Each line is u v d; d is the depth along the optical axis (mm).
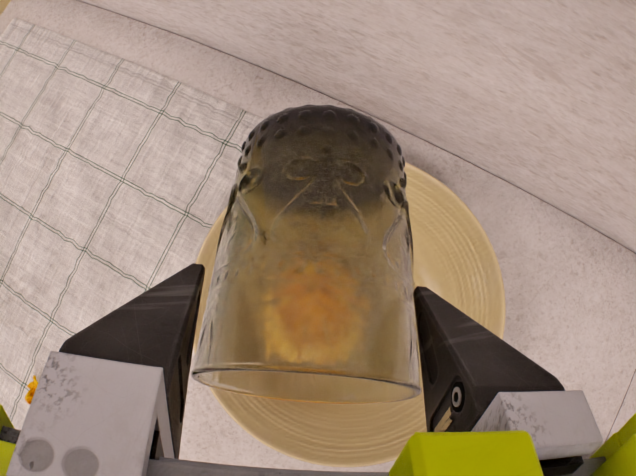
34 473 63
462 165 377
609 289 357
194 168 380
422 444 72
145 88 394
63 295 364
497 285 318
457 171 376
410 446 73
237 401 312
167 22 390
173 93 393
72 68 401
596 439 88
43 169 384
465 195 373
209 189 376
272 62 379
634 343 348
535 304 356
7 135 391
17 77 403
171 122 388
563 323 353
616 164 268
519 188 373
